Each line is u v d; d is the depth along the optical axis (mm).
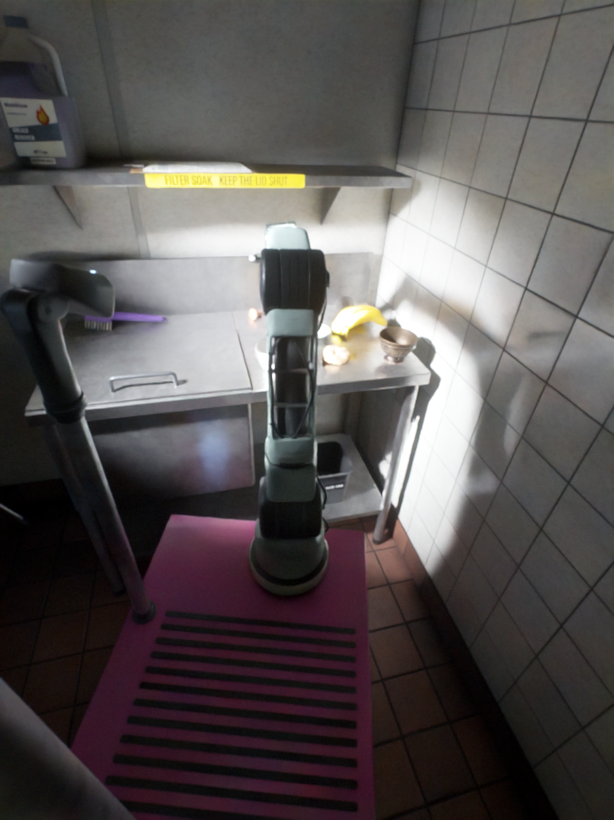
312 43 1193
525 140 890
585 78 745
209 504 1664
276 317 692
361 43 1221
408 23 1220
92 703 773
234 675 818
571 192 799
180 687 798
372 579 1680
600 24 708
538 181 869
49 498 1914
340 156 1383
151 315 1451
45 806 185
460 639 1381
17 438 1701
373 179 1224
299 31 1171
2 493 1834
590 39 728
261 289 668
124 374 1172
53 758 188
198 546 1050
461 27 1040
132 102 1172
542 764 1071
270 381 738
